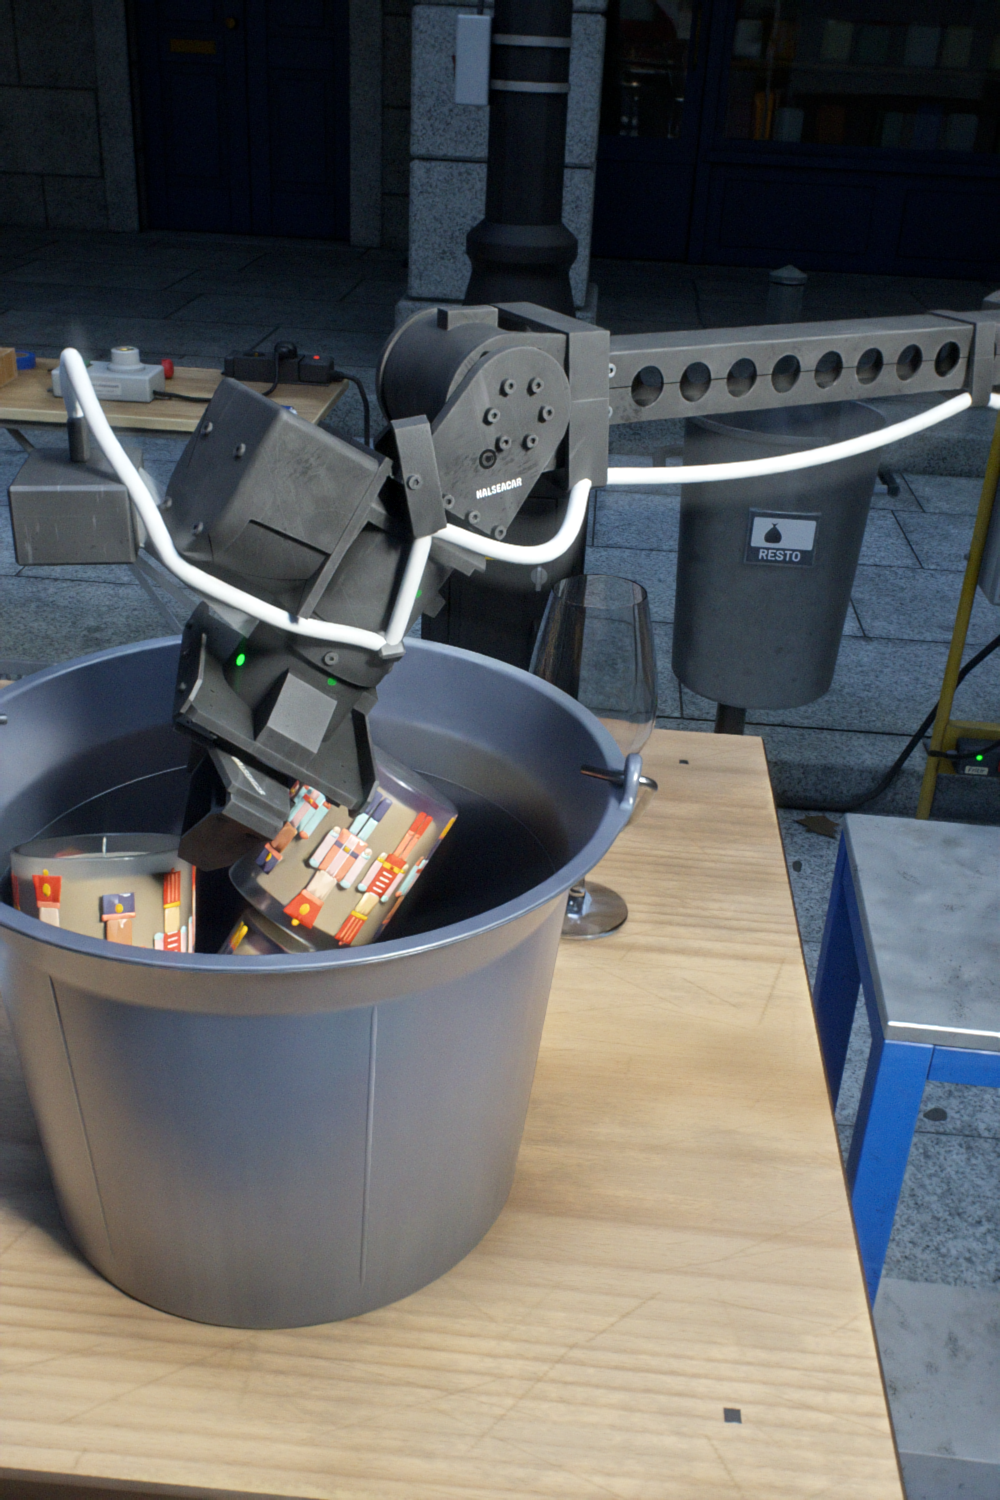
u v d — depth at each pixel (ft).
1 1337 2.067
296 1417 1.972
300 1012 1.765
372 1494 1.875
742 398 2.176
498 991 1.939
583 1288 2.196
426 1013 1.850
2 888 2.170
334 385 8.092
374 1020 1.808
